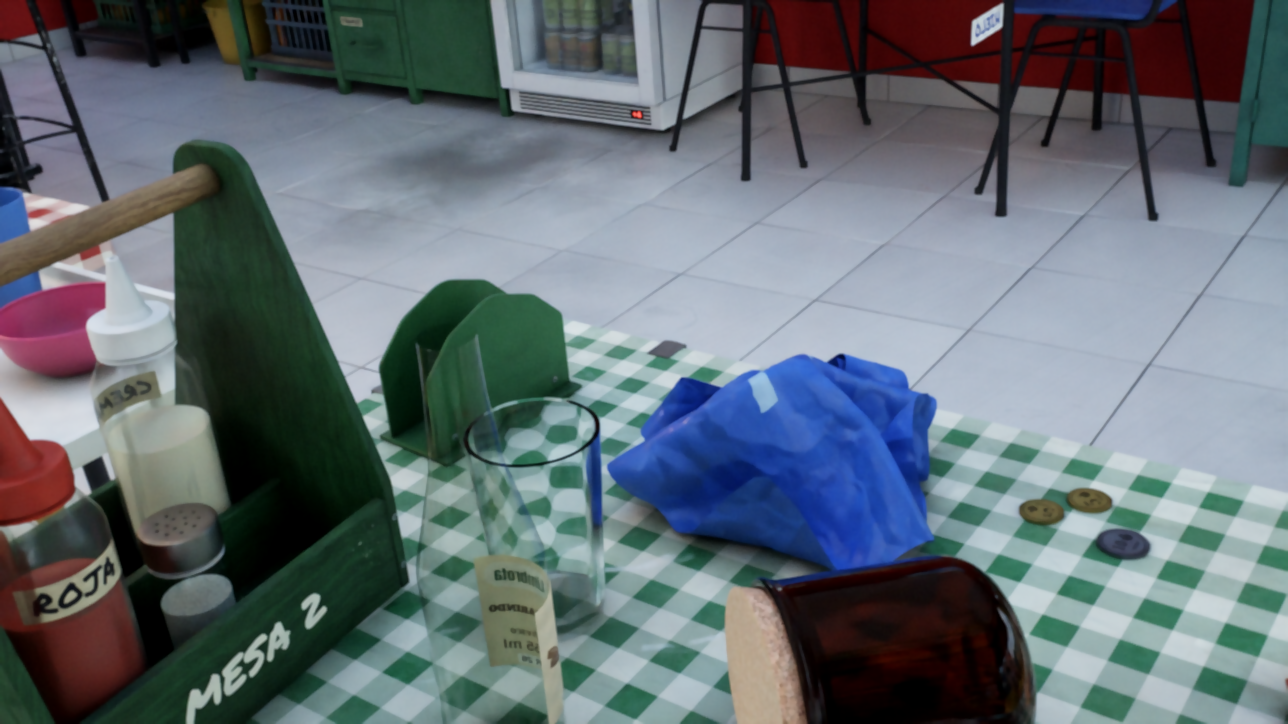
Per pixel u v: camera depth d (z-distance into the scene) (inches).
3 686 23.13
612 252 125.84
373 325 115.36
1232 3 135.59
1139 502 31.69
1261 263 111.76
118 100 191.09
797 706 21.79
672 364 40.00
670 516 32.24
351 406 29.30
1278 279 108.79
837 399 30.75
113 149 169.38
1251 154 134.52
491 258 127.00
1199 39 138.65
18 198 44.34
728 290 115.87
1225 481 32.21
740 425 30.48
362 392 104.20
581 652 28.39
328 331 115.00
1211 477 32.40
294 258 131.06
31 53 219.67
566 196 140.87
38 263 24.92
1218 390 93.84
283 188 150.62
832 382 31.05
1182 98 141.87
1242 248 114.75
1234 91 138.77
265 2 192.01
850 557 30.25
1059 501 31.98
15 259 24.51
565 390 38.82
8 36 216.44
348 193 147.35
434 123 169.16
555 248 128.00
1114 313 105.75
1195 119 141.91
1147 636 27.47
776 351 104.69
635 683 27.37
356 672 28.44
